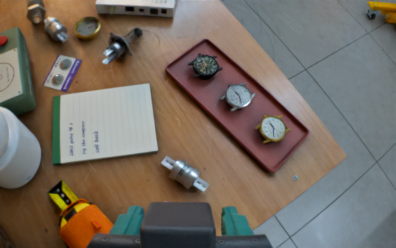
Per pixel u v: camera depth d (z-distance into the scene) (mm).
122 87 454
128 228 194
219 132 450
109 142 419
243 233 189
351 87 1573
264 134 430
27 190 386
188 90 458
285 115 467
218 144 442
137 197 402
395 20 1769
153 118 440
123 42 459
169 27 516
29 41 481
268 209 412
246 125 454
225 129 445
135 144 422
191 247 124
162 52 494
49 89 450
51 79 455
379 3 1753
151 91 465
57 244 364
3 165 314
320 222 1274
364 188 1354
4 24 492
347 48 1681
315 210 1294
